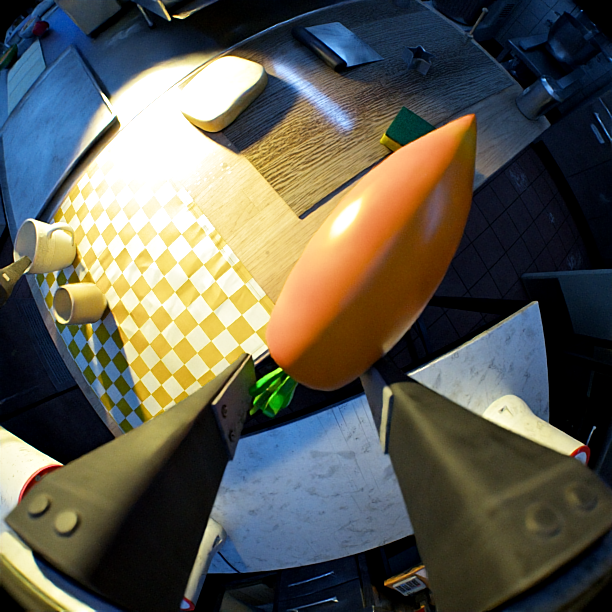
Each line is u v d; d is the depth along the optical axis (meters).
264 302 0.346
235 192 0.336
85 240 0.342
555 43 0.448
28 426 0.690
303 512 0.439
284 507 0.439
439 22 0.289
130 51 0.306
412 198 0.054
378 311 0.059
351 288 0.059
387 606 0.496
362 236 0.057
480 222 1.198
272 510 0.440
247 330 0.350
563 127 0.789
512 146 0.318
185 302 0.348
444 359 0.409
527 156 1.146
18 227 0.340
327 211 0.337
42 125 0.318
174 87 0.319
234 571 0.466
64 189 0.335
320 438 0.423
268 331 0.077
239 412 0.074
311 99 0.319
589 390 0.962
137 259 0.344
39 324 1.082
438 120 0.317
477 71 0.302
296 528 0.444
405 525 0.443
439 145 0.055
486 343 0.406
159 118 0.325
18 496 0.075
